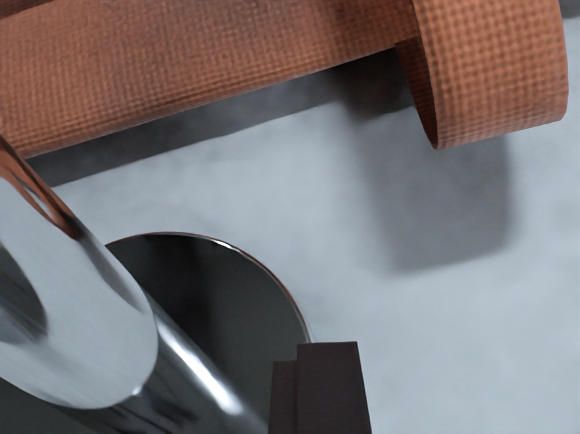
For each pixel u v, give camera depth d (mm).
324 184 238
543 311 219
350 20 237
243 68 236
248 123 248
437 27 180
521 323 219
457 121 189
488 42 181
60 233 133
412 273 227
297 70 236
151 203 244
